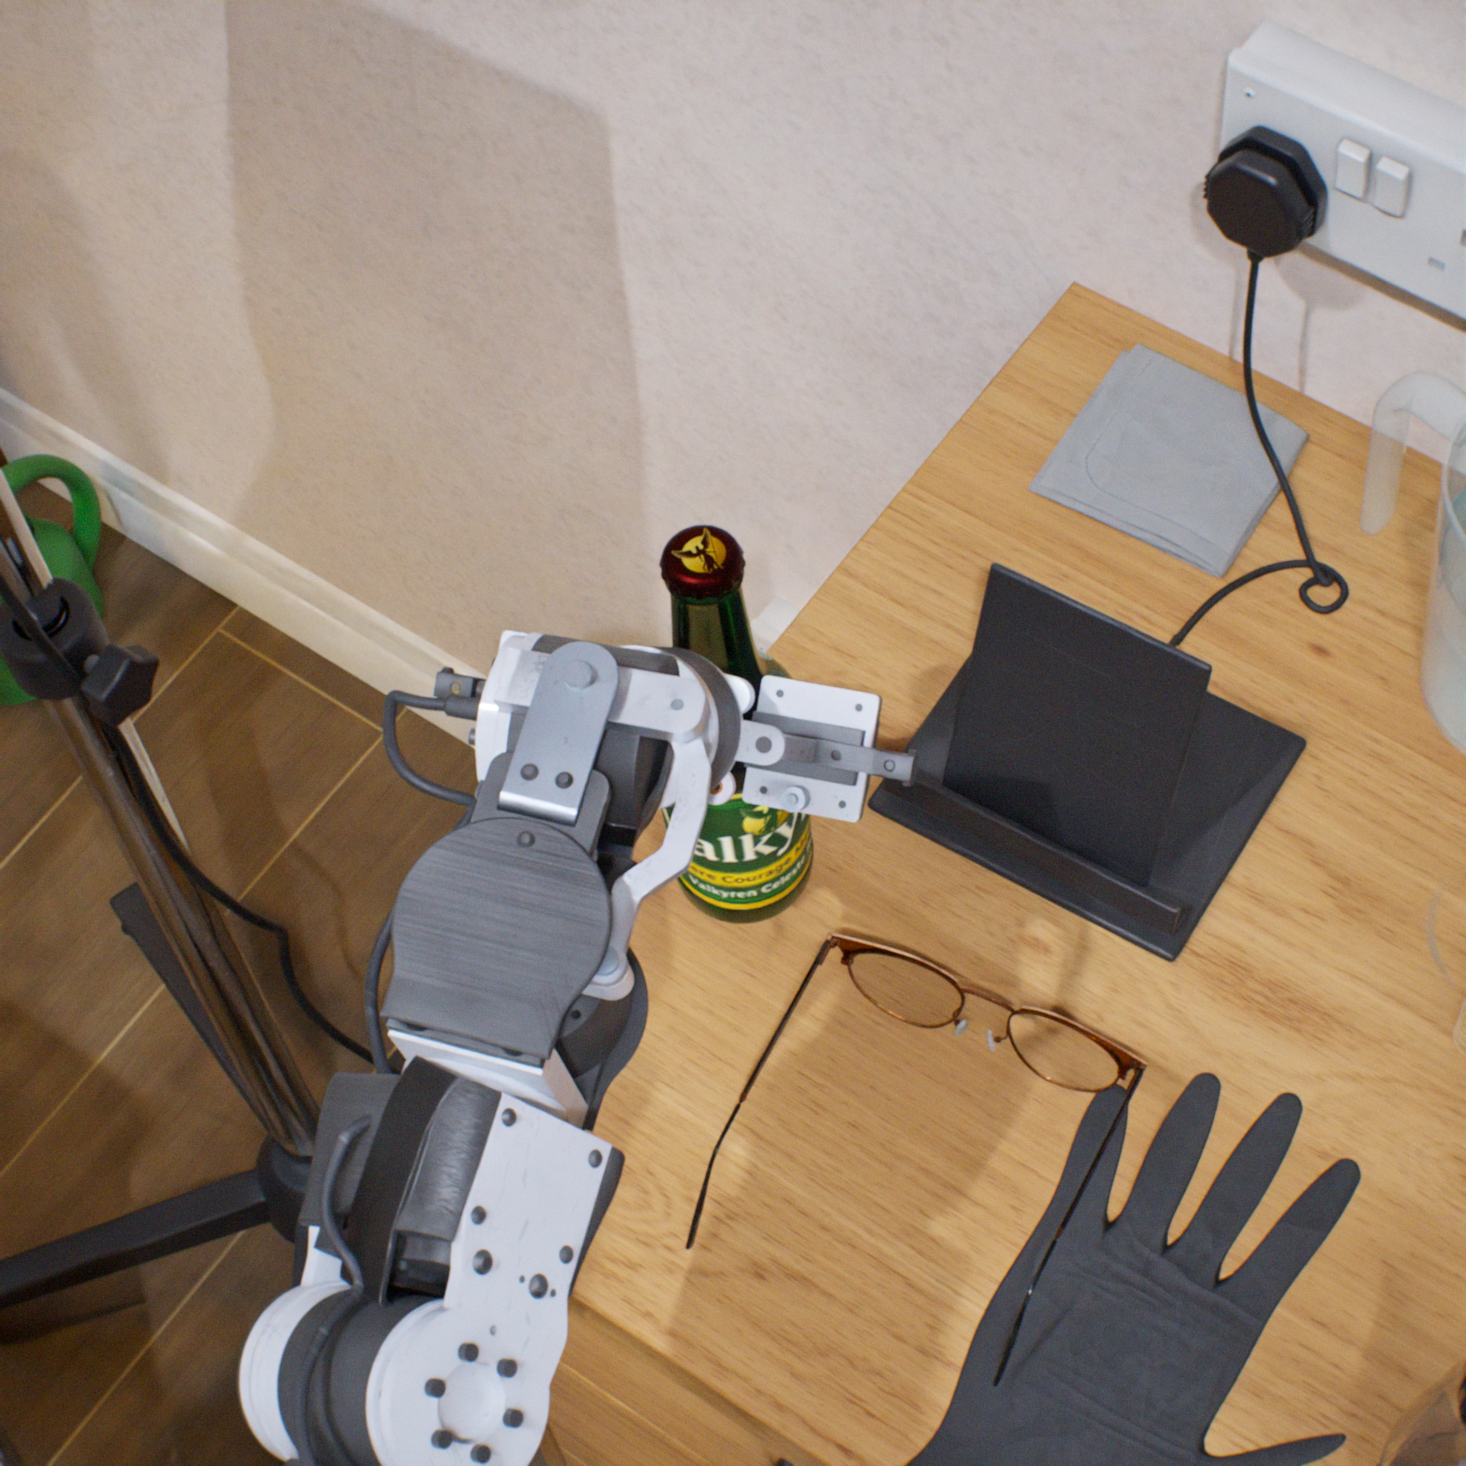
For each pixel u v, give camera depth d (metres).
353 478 2.070
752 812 1.091
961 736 1.164
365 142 1.670
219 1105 2.141
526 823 0.826
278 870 2.248
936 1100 1.123
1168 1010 1.136
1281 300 1.255
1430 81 1.090
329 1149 0.828
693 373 1.640
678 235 1.534
